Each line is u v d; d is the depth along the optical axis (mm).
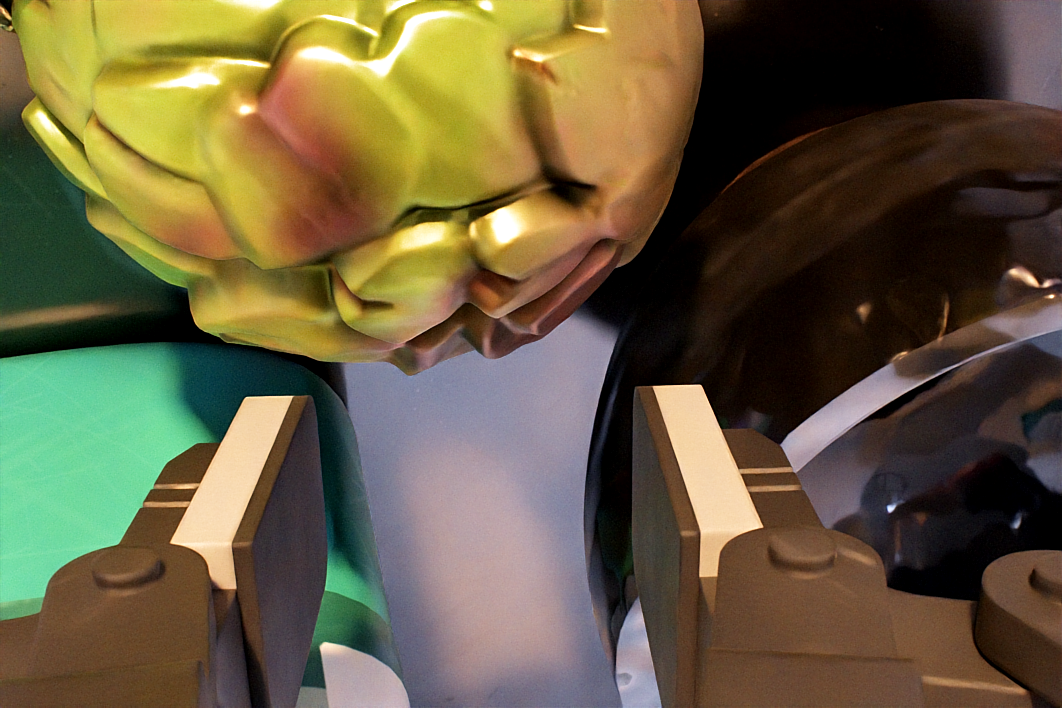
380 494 257
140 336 214
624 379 182
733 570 92
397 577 278
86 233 197
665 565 110
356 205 119
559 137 120
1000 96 220
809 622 84
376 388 236
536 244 125
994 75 216
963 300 144
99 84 122
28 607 171
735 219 179
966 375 241
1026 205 151
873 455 248
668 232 225
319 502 136
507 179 122
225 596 99
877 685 68
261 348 222
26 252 196
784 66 205
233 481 111
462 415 246
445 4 115
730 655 72
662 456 114
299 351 141
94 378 202
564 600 299
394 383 236
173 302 211
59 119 134
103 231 140
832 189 167
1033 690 83
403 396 239
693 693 105
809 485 247
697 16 136
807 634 83
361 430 243
